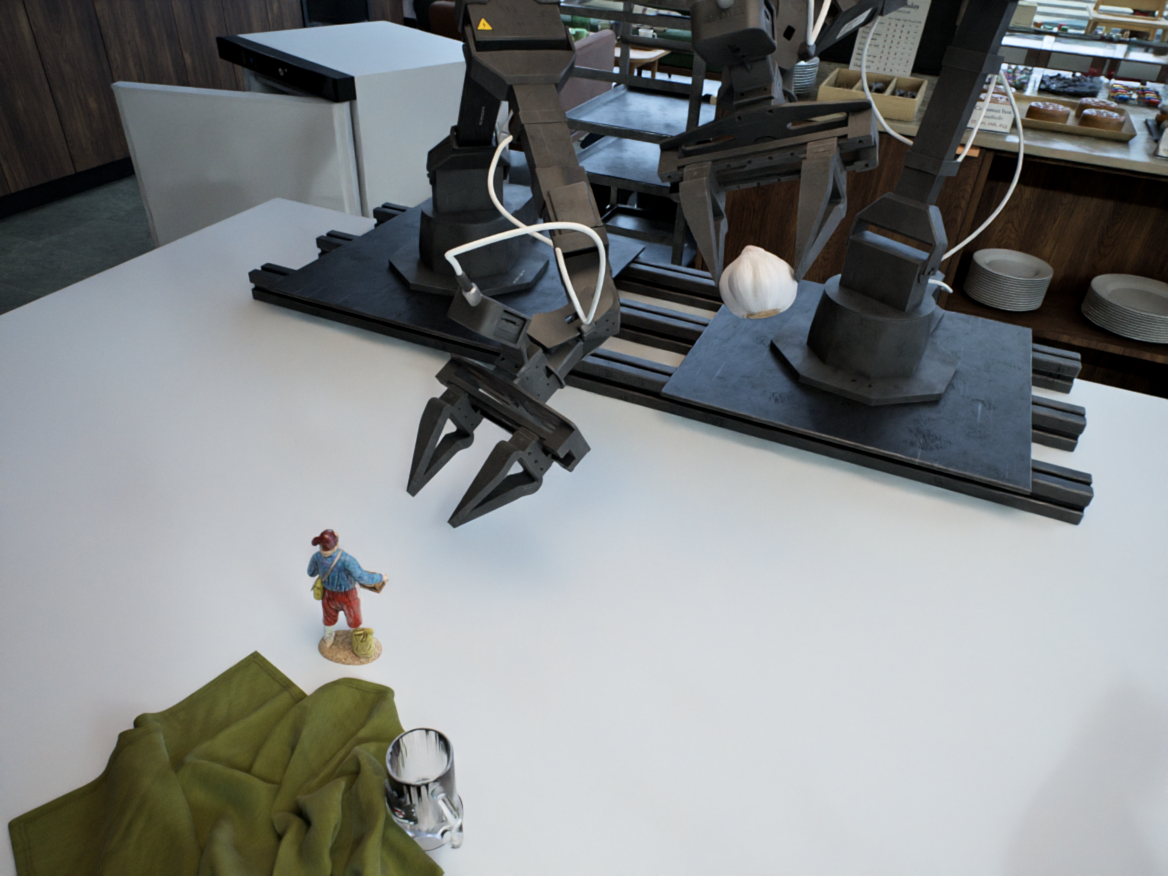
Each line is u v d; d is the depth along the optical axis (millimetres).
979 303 2013
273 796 548
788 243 2012
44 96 3347
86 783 560
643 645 682
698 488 855
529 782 577
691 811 566
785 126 578
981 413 913
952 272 1913
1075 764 612
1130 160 1642
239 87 4232
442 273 1109
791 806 573
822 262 2003
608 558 763
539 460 650
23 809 543
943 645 699
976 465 833
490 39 772
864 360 936
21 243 3196
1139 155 1668
